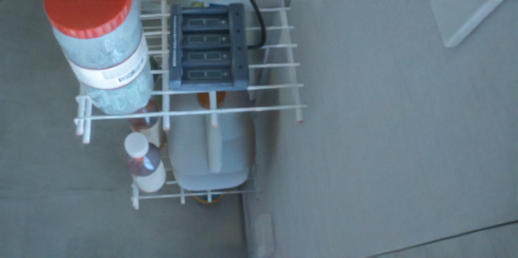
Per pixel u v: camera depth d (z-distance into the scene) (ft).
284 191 2.336
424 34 0.862
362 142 1.209
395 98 0.999
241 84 1.529
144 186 2.561
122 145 4.552
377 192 1.124
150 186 2.567
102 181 4.385
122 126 4.645
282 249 2.473
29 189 4.348
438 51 0.816
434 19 0.824
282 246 2.468
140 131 2.504
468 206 0.747
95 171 4.430
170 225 4.197
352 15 1.239
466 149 0.745
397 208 1.015
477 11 0.664
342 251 1.425
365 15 1.147
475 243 0.736
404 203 0.979
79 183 4.375
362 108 1.198
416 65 0.898
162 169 2.537
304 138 1.852
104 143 4.561
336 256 1.490
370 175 1.164
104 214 4.242
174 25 1.608
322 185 1.618
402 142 0.975
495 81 0.666
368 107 1.156
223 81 1.533
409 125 0.940
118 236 4.152
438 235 0.846
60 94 4.810
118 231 4.172
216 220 4.219
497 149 0.669
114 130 4.625
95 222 4.209
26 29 5.186
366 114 1.172
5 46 5.081
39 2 5.360
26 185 4.366
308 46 1.720
